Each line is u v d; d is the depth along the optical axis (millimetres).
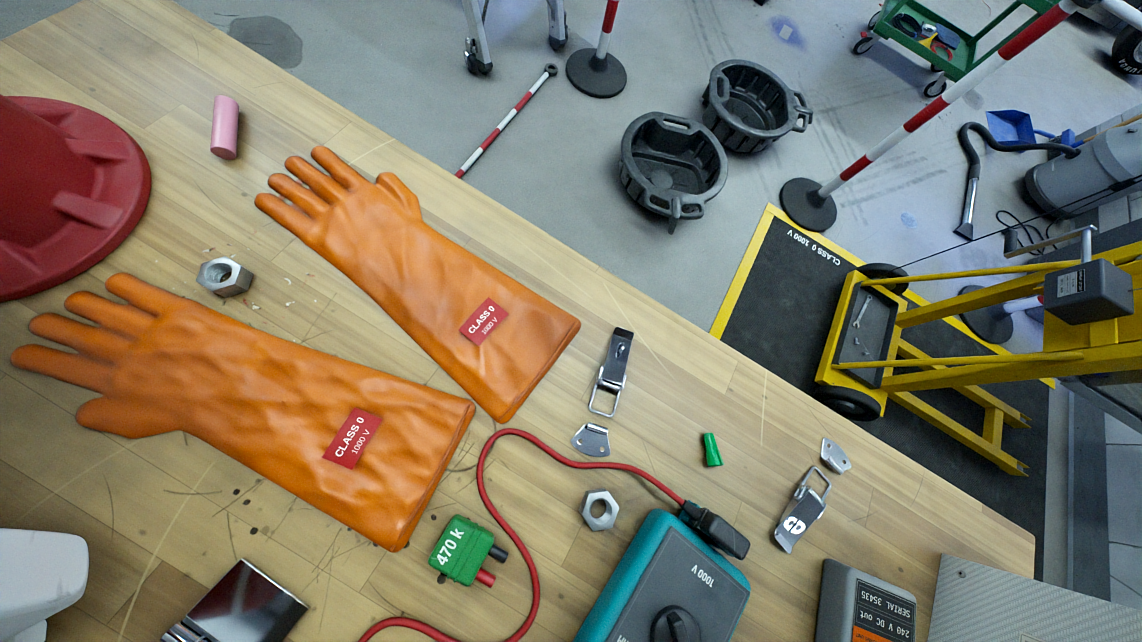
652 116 1447
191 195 340
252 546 271
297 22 1451
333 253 340
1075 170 1801
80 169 306
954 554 376
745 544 287
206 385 289
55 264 293
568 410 346
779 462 370
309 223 348
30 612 187
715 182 1407
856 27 2221
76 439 271
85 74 356
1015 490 1415
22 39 355
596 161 1523
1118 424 1449
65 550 204
